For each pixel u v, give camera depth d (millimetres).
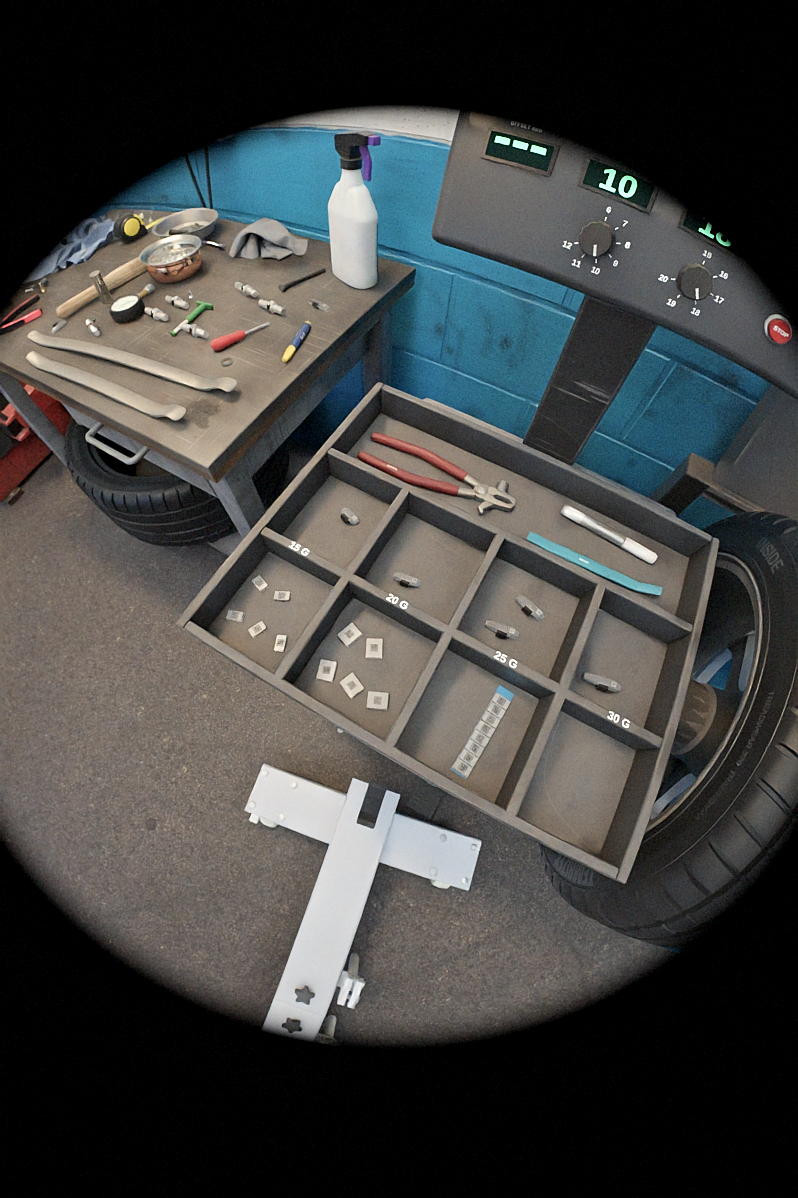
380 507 568
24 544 1471
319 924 874
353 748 1229
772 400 555
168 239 724
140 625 1360
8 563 1434
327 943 857
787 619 369
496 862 1109
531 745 406
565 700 425
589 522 554
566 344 437
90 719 1222
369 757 1220
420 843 1000
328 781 1188
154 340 652
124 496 1021
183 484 1035
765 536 471
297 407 772
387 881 1082
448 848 997
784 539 432
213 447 554
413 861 982
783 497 650
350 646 485
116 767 1169
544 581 529
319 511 561
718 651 729
